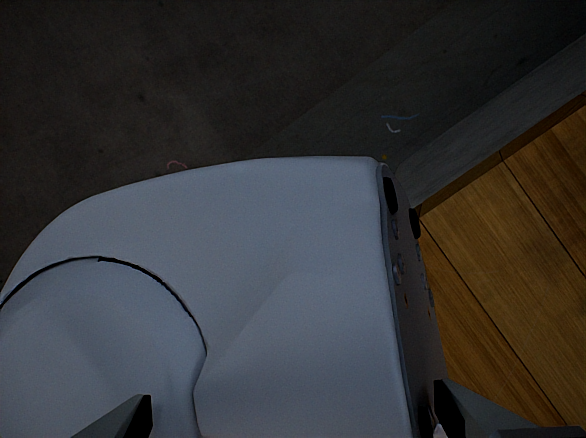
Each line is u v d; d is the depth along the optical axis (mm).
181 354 244
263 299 236
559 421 414
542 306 405
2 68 1403
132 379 244
